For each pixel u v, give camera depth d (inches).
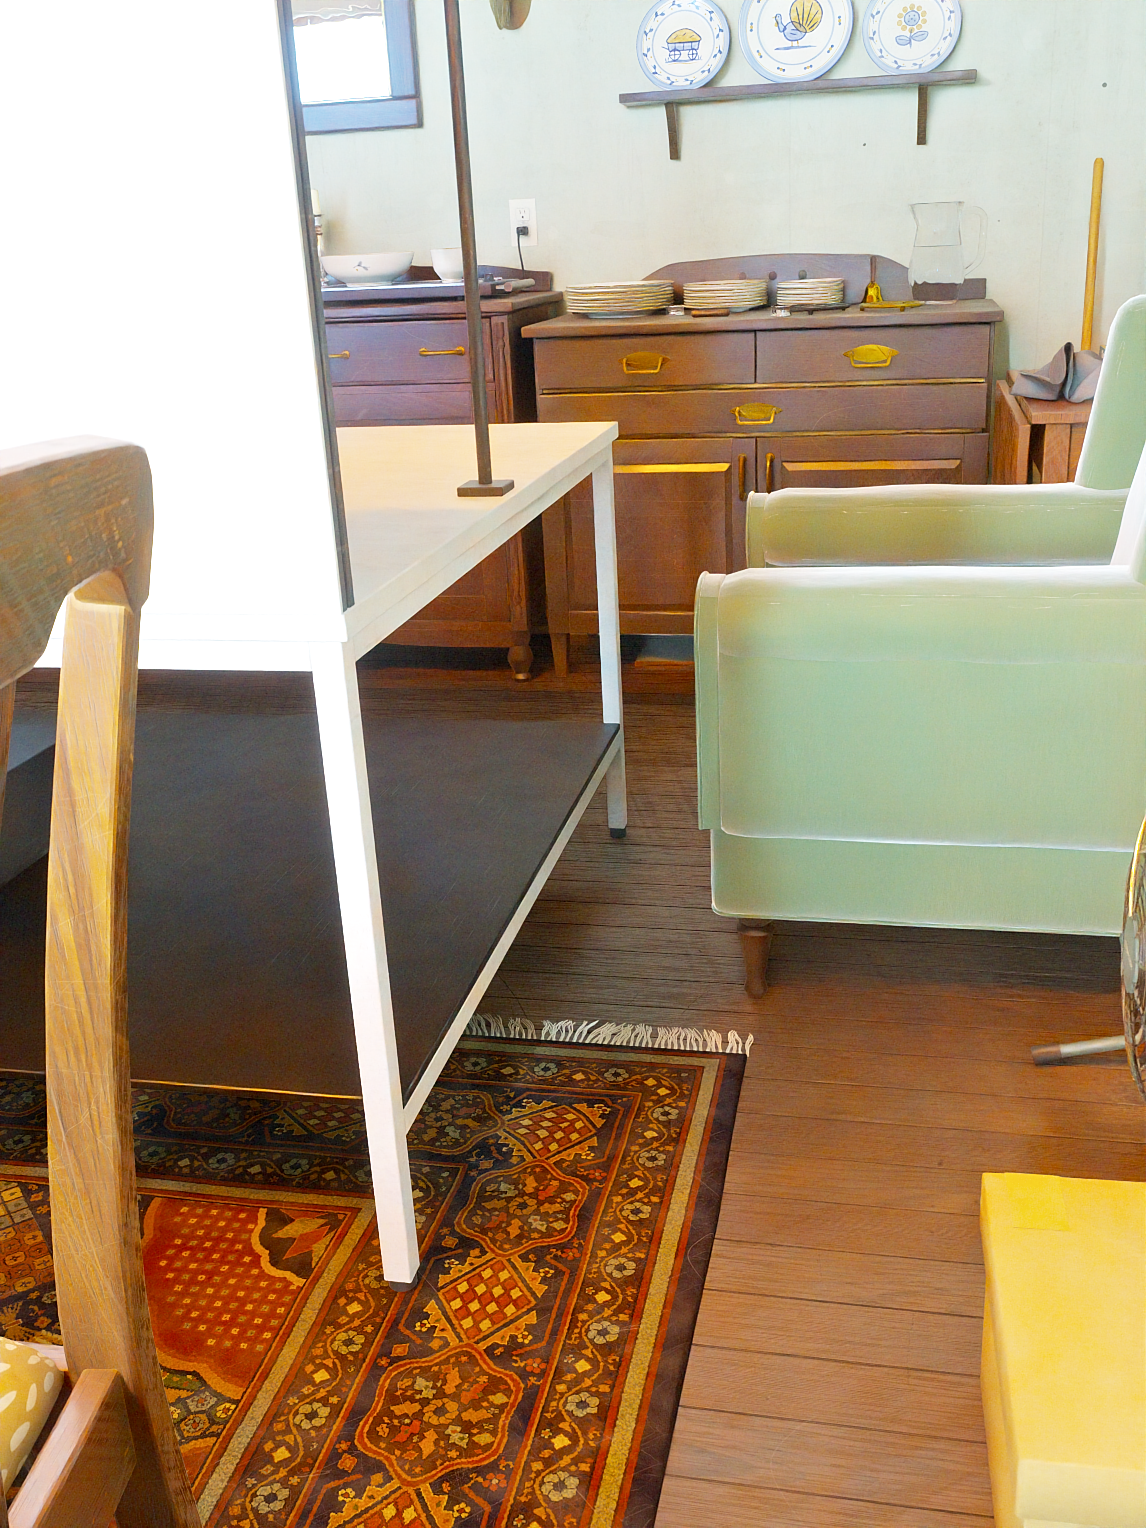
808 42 135.56
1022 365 142.66
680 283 145.08
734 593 73.47
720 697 75.00
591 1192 66.66
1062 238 137.99
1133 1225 49.27
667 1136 70.50
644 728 129.12
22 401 49.55
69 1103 30.83
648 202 144.46
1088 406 99.25
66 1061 30.48
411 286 134.98
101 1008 29.94
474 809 88.59
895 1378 55.53
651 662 145.89
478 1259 62.64
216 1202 67.28
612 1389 55.27
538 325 133.41
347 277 138.49
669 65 138.55
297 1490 51.49
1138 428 90.90
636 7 138.53
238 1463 52.78
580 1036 80.21
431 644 144.13
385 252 151.50
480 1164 69.07
